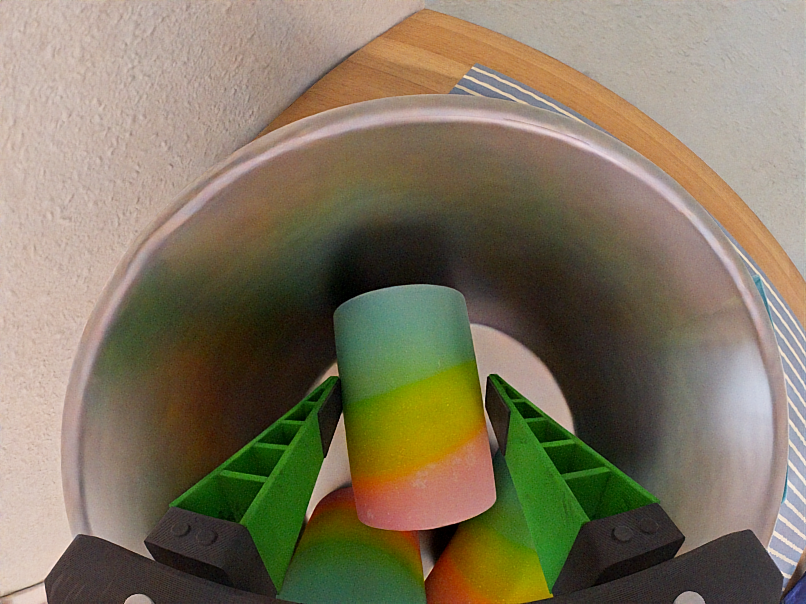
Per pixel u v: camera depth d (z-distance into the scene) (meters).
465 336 0.146
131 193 0.184
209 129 0.218
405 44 0.296
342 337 0.147
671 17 0.170
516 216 0.138
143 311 0.094
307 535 0.134
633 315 0.140
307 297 0.157
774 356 0.079
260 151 0.097
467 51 0.294
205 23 0.147
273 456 0.086
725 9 0.116
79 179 0.137
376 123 0.103
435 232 0.151
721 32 0.141
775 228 0.249
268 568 0.058
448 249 0.161
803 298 0.227
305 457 0.095
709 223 0.093
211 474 0.069
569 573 0.051
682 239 0.103
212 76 0.185
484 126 0.106
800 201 0.190
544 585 0.106
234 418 0.149
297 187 0.112
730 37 0.137
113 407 0.088
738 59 0.148
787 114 0.141
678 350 0.124
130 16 0.098
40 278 0.136
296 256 0.135
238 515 0.073
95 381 0.081
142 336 0.097
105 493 0.077
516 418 0.102
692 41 0.175
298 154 0.102
